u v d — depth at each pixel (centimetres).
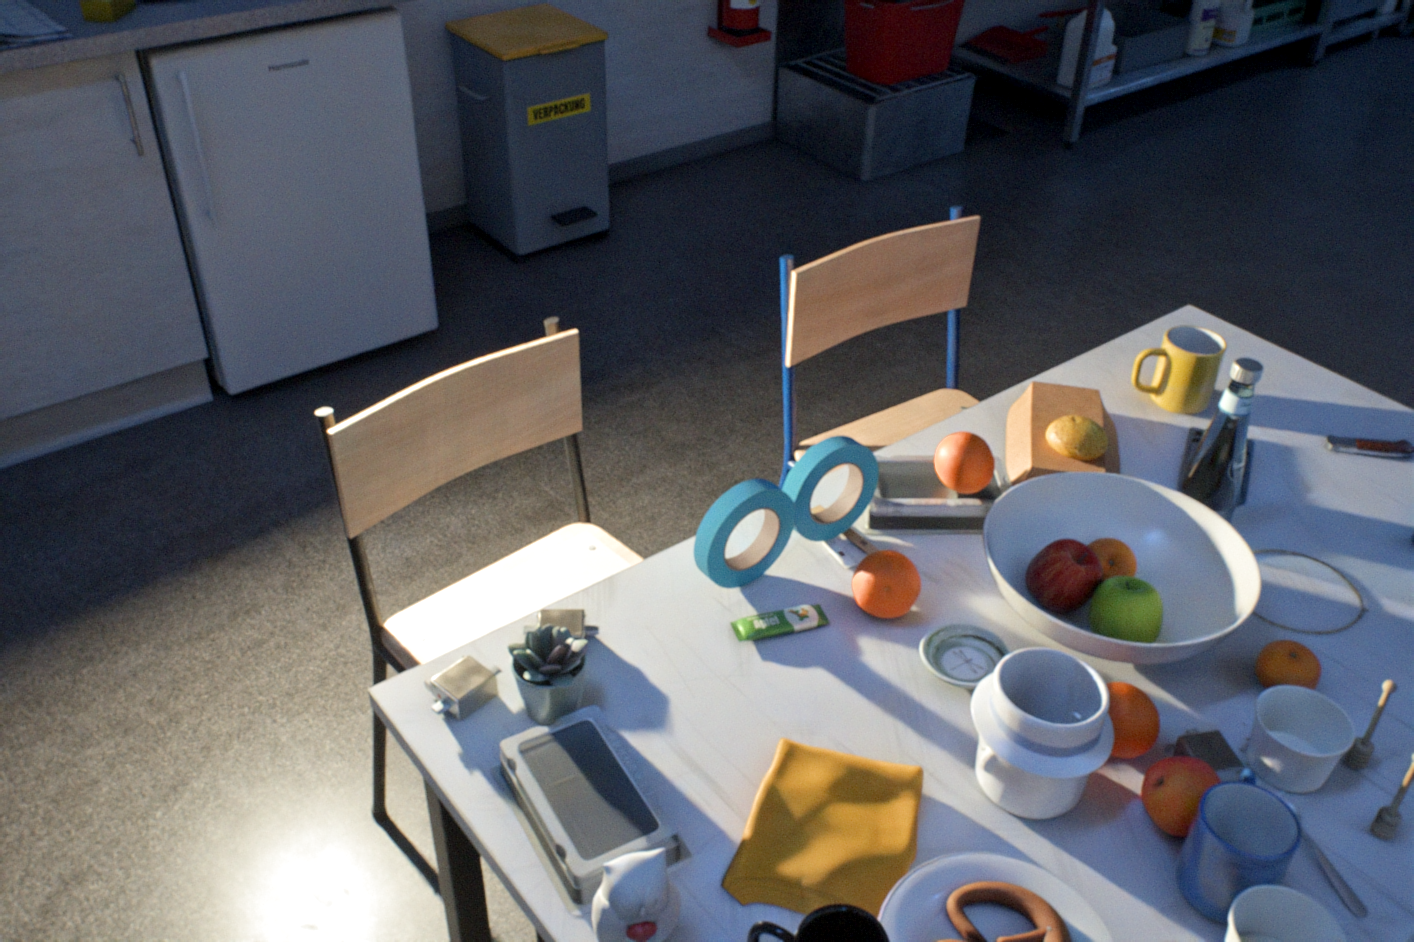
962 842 116.6
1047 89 443.3
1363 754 123.8
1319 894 113.1
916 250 212.7
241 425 296.8
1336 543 153.4
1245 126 468.1
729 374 320.2
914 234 210.6
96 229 262.8
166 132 262.0
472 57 343.1
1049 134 456.9
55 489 275.4
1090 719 112.1
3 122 242.5
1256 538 153.8
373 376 315.3
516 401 180.7
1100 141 452.7
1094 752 114.5
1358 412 177.1
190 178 268.6
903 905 109.0
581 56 343.9
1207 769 115.9
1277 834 110.3
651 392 312.6
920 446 167.7
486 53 336.1
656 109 411.3
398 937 189.9
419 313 320.7
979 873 111.9
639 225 388.2
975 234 216.5
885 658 135.7
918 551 150.2
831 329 210.2
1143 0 533.3
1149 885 113.4
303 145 280.5
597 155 363.1
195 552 259.7
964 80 424.4
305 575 254.9
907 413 225.6
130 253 269.5
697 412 305.9
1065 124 442.1
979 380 320.9
